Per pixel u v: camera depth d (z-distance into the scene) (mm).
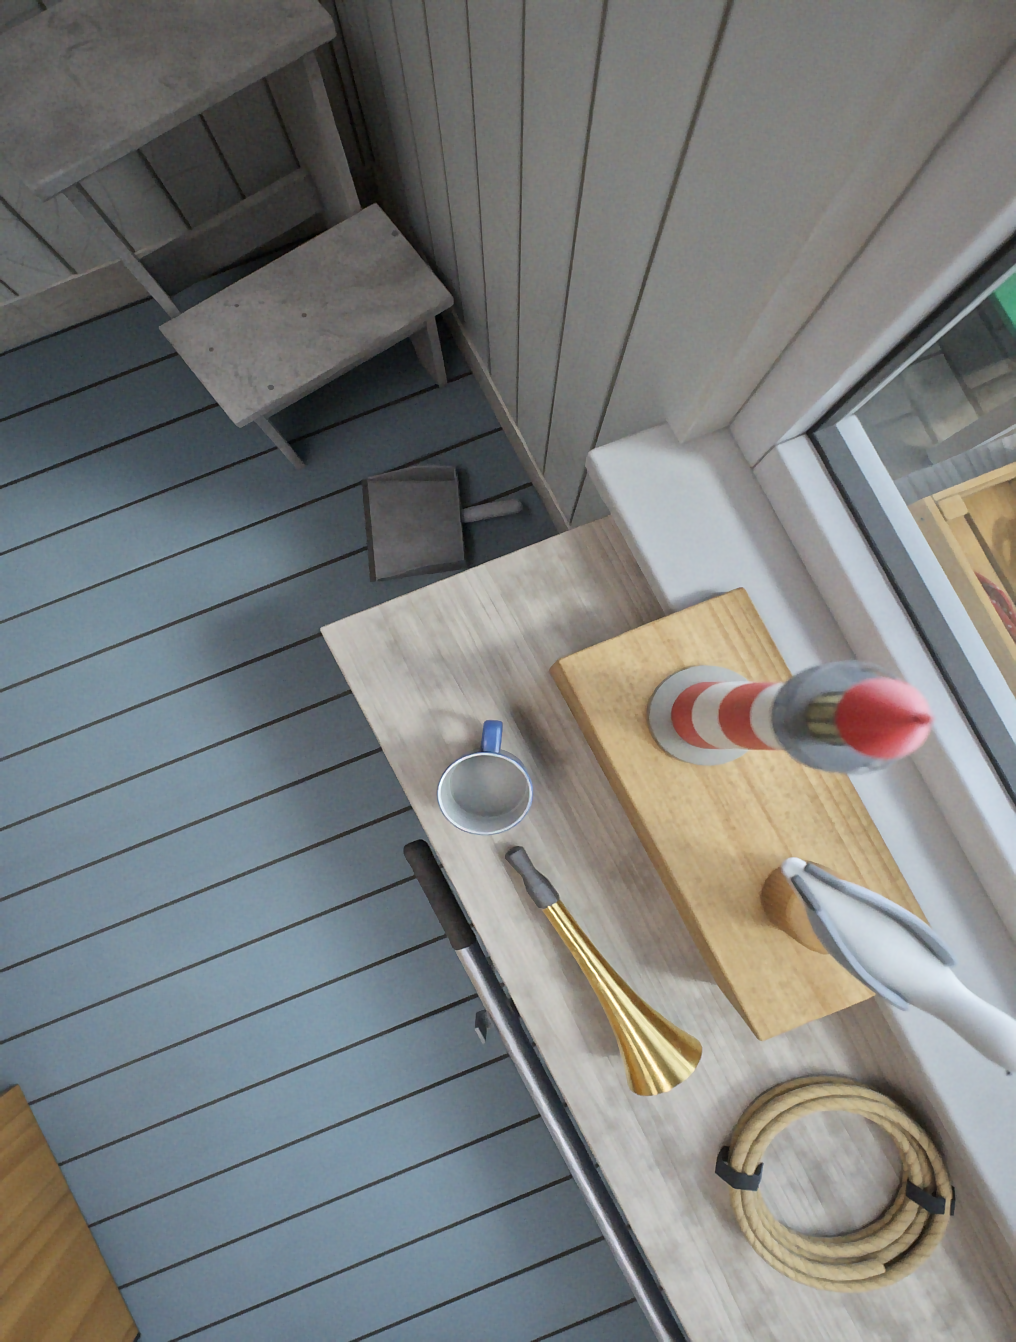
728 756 479
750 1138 547
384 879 1110
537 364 789
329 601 1131
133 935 1104
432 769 590
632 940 584
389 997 1101
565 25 396
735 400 480
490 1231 1085
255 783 1116
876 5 223
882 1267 540
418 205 944
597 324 568
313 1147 1090
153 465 1140
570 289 585
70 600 1129
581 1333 1078
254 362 892
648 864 587
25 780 1115
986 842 480
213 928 1105
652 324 477
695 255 388
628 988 546
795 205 299
